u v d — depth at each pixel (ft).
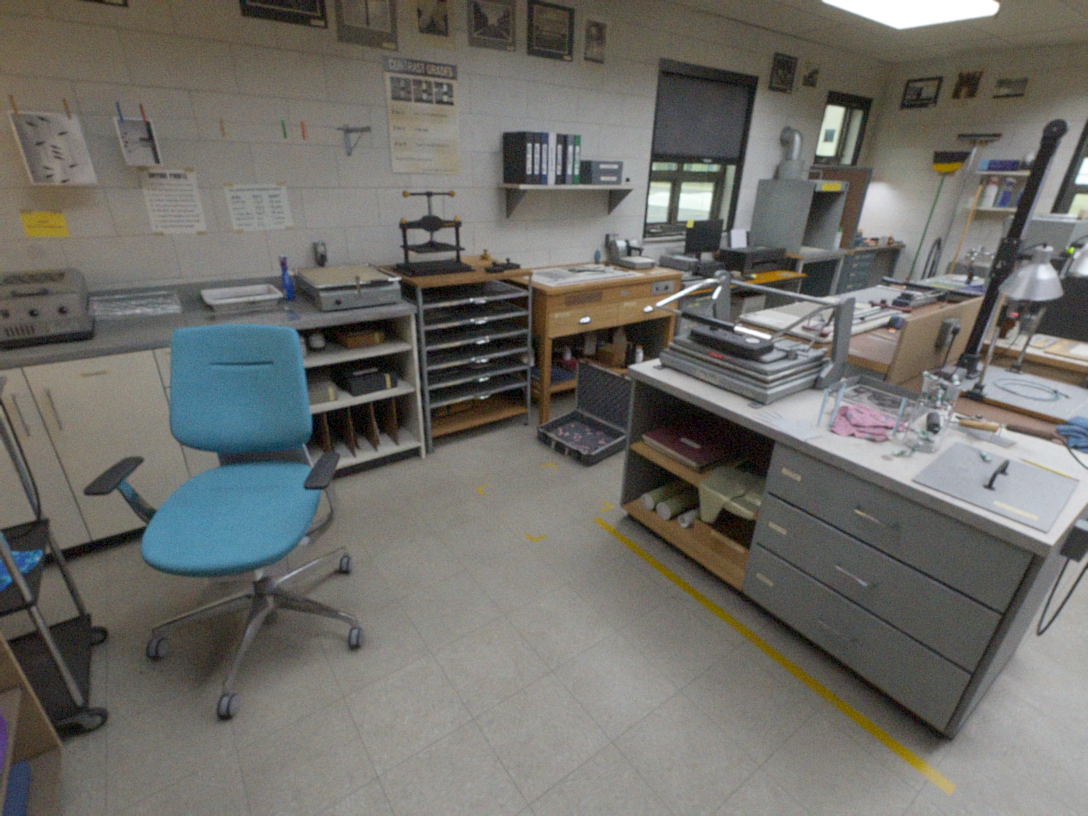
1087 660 6.410
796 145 15.902
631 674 6.050
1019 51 15.603
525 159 10.547
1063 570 5.659
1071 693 5.993
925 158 17.986
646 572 7.574
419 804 4.769
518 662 6.151
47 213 7.479
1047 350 7.798
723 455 7.571
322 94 8.895
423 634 6.474
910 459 5.329
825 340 7.613
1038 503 4.640
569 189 12.392
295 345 5.881
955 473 5.066
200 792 4.806
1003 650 5.129
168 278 8.551
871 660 5.647
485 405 11.683
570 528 8.435
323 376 9.449
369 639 6.384
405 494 9.155
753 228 16.726
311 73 8.704
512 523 8.509
